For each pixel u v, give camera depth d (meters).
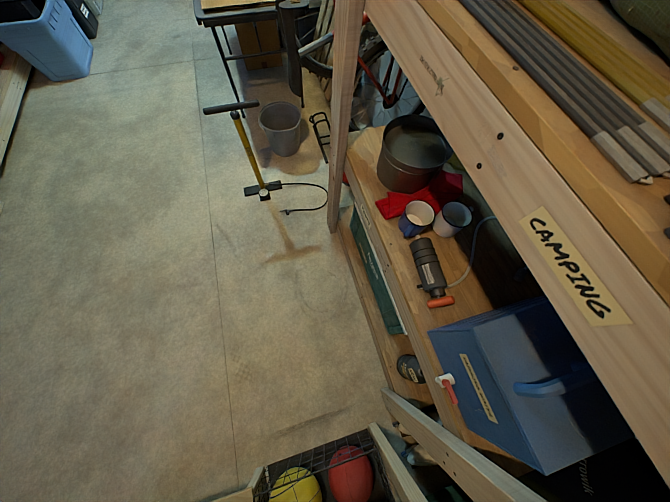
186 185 1.611
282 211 1.550
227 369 1.184
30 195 1.548
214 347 1.222
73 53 1.894
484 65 0.267
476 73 0.281
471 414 0.504
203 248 1.434
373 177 0.811
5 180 1.589
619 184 0.195
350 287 1.364
